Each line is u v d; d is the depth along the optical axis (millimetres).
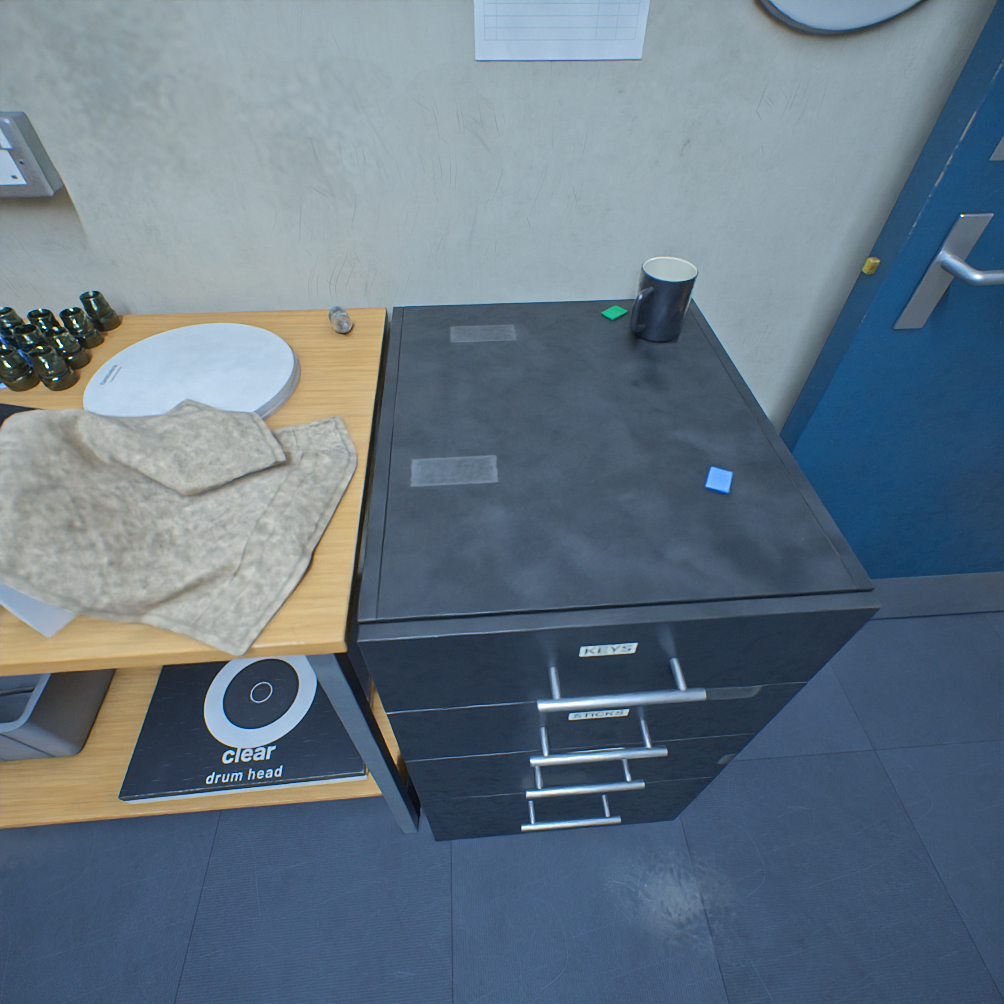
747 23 681
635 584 535
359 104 710
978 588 1434
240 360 747
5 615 506
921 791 1240
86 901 1093
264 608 508
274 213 797
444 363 786
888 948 1055
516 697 615
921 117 772
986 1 684
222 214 793
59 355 726
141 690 1177
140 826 1181
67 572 445
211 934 1060
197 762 1035
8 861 1138
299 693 1126
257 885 1112
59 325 786
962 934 1071
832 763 1278
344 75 687
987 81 606
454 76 696
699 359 798
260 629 494
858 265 927
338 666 592
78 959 1035
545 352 807
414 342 822
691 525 586
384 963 1033
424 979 1018
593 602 521
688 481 630
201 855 1146
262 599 514
